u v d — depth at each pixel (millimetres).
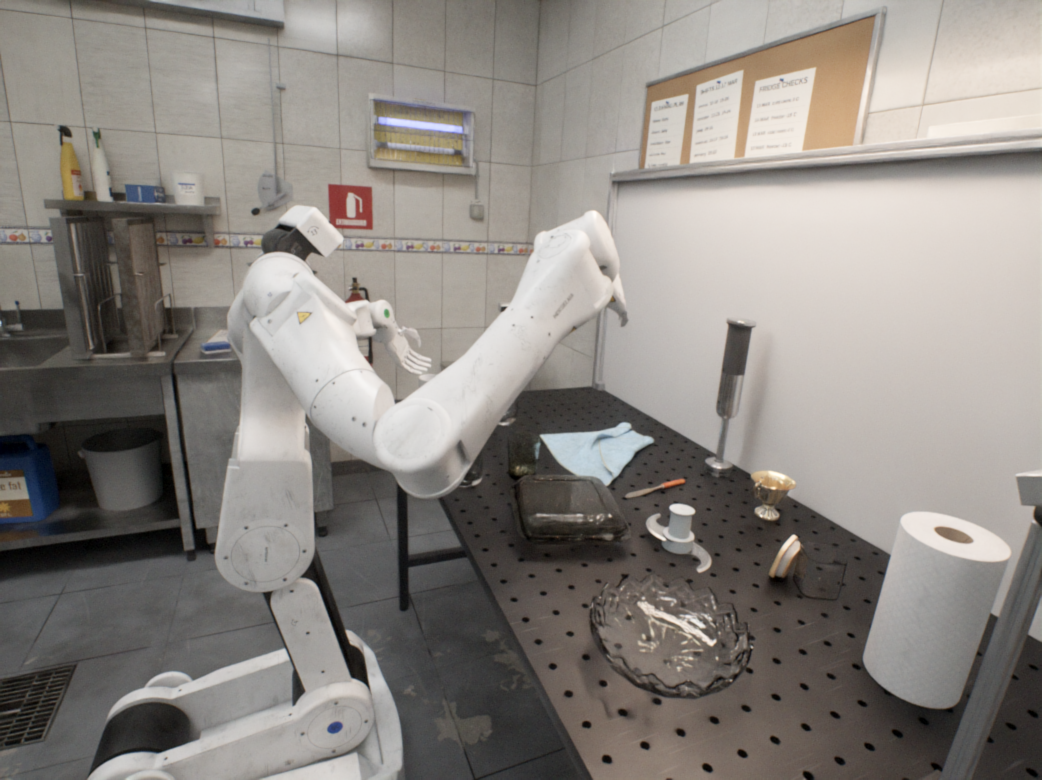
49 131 2223
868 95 1300
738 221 1435
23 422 1919
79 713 1559
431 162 2851
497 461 1443
